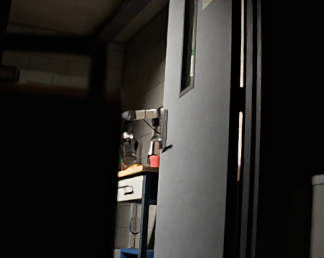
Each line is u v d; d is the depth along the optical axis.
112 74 5.561
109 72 5.552
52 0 4.585
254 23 2.058
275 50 2.023
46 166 0.652
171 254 2.531
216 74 2.243
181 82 2.706
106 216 0.619
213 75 2.276
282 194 1.939
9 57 5.169
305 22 2.125
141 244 2.879
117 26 4.865
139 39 5.282
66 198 0.629
